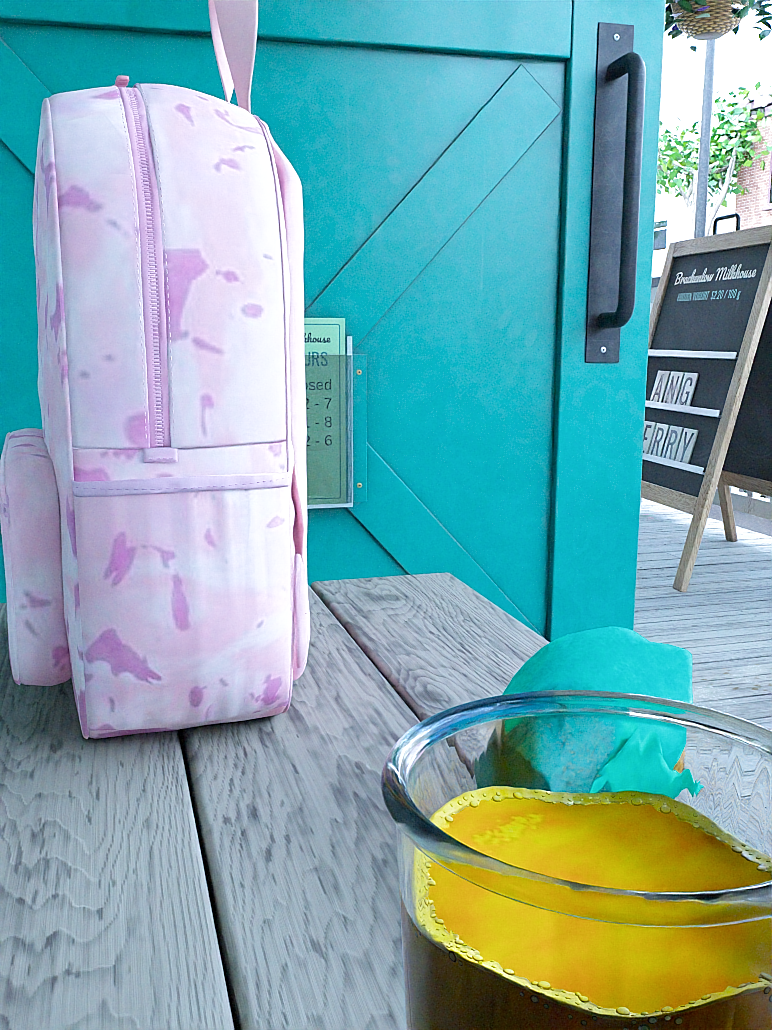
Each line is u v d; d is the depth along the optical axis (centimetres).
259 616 45.8
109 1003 29.6
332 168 106.8
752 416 296.7
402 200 108.7
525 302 114.6
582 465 118.6
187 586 43.8
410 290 111.2
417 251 110.0
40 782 44.3
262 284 44.7
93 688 45.2
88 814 41.3
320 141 106.0
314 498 110.9
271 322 45.1
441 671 59.1
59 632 47.6
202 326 43.2
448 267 111.8
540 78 110.2
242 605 45.1
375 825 40.5
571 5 108.2
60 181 42.4
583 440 118.1
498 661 60.9
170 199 42.8
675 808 19.4
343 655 62.0
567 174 111.6
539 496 119.6
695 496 267.6
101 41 99.2
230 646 45.2
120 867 37.2
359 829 40.2
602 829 18.7
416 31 104.8
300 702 54.0
